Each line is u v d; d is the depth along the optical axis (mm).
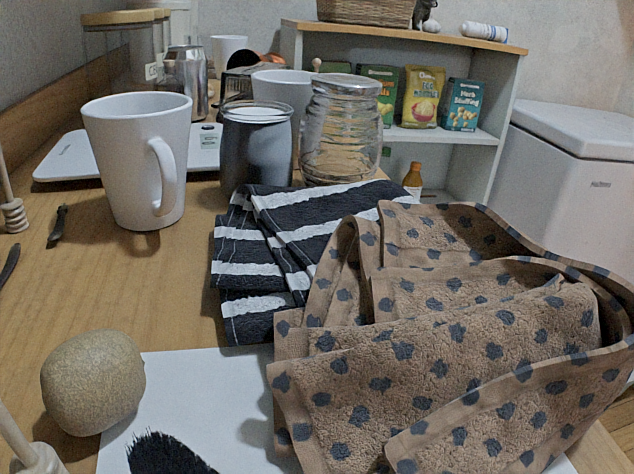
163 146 277
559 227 1129
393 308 194
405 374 162
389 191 331
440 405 165
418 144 1515
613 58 1493
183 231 339
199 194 401
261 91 423
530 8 1329
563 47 1432
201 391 203
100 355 160
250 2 1175
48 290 260
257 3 1181
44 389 150
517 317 169
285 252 268
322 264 237
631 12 1390
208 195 400
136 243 319
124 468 161
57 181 396
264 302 243
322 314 212
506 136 1302
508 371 167
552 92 1532
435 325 176
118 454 167
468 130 1301
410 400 164
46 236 318
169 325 243
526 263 197
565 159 1055
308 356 181
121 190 308
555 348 168
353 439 163
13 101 453
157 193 317
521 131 1226
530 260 195
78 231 328
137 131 279
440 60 1357
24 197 377
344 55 1292
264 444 179
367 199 323
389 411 165
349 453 160
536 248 200
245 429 186
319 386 166
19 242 308
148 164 298
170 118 289
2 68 417
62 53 617
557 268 186
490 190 1367
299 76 480
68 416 149
